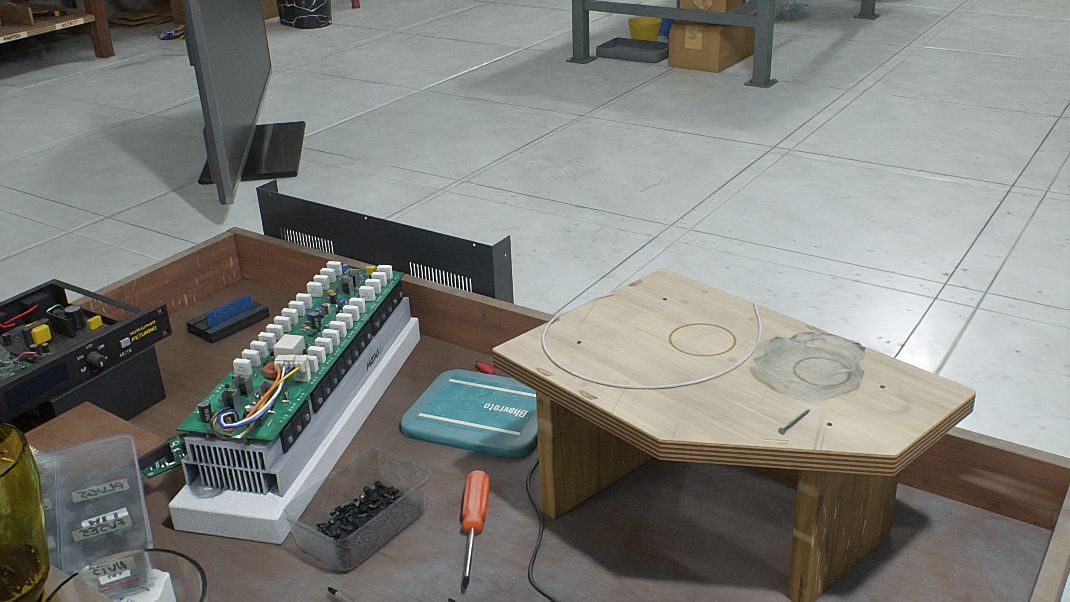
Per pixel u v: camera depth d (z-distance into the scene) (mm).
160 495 1228
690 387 1025
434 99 2757
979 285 1709
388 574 1095
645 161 2282
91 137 2573
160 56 3280
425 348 1514
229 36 2133
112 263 1906
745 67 2926
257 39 2574
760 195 2086
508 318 1440
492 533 1147
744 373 1045
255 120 2378
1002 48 3008
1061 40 3064
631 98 2702
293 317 1349
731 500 1183
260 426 1149
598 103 2674
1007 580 1055
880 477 1052
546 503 1164
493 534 1145
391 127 2558
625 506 1180
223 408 1139
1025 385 1440
